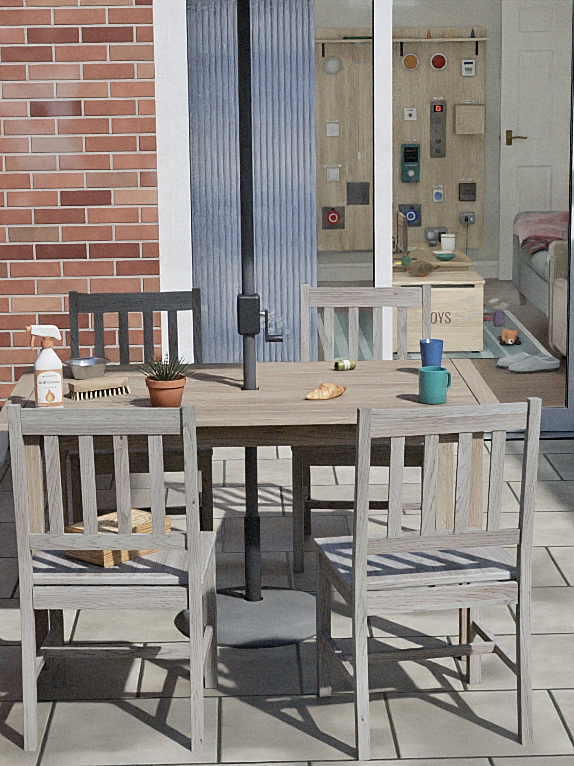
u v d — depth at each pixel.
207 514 5.915
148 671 5.102
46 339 5.033
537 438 4.387
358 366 5.669
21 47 7.439
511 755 4.488
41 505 5.023
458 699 4.861
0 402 7.730
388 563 4.605
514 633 5.377
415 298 6.260
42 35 7.432
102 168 7.547
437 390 5.083
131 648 4.747
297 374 5.554
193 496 4.412
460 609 5.139
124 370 5.654
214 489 7.078
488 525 4.449
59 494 4.437
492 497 4.427
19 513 4.446
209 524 5.923
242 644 5.271
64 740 4.618
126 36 7.443
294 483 5.944
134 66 7.468
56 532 4.470
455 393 5.242
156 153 7.566
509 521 6.574
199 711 4.526
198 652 4.511
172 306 6.237
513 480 7.156
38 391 5.045
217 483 7.169
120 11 7.422
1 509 6.826
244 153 5.196
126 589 4.500
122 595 4.503
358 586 4.411
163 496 4.427
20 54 7.445
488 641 4.803
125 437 4.380
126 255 7.621
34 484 5.010
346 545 4.767
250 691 4.939
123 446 4.388
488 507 4.434
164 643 5.330
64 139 7.518
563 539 6.338
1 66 7.452
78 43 7.443
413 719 4.727
